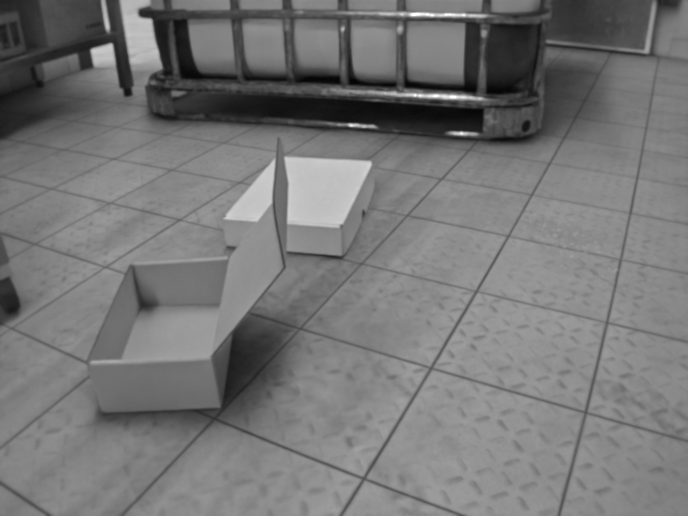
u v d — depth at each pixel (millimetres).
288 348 879
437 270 1056
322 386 807
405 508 634
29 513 628
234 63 1768
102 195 1384
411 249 1122
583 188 1346
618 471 662
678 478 646
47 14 1806
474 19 1466
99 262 1111
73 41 1923
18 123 1946
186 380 743
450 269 1057
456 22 1488
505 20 1449
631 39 2590
